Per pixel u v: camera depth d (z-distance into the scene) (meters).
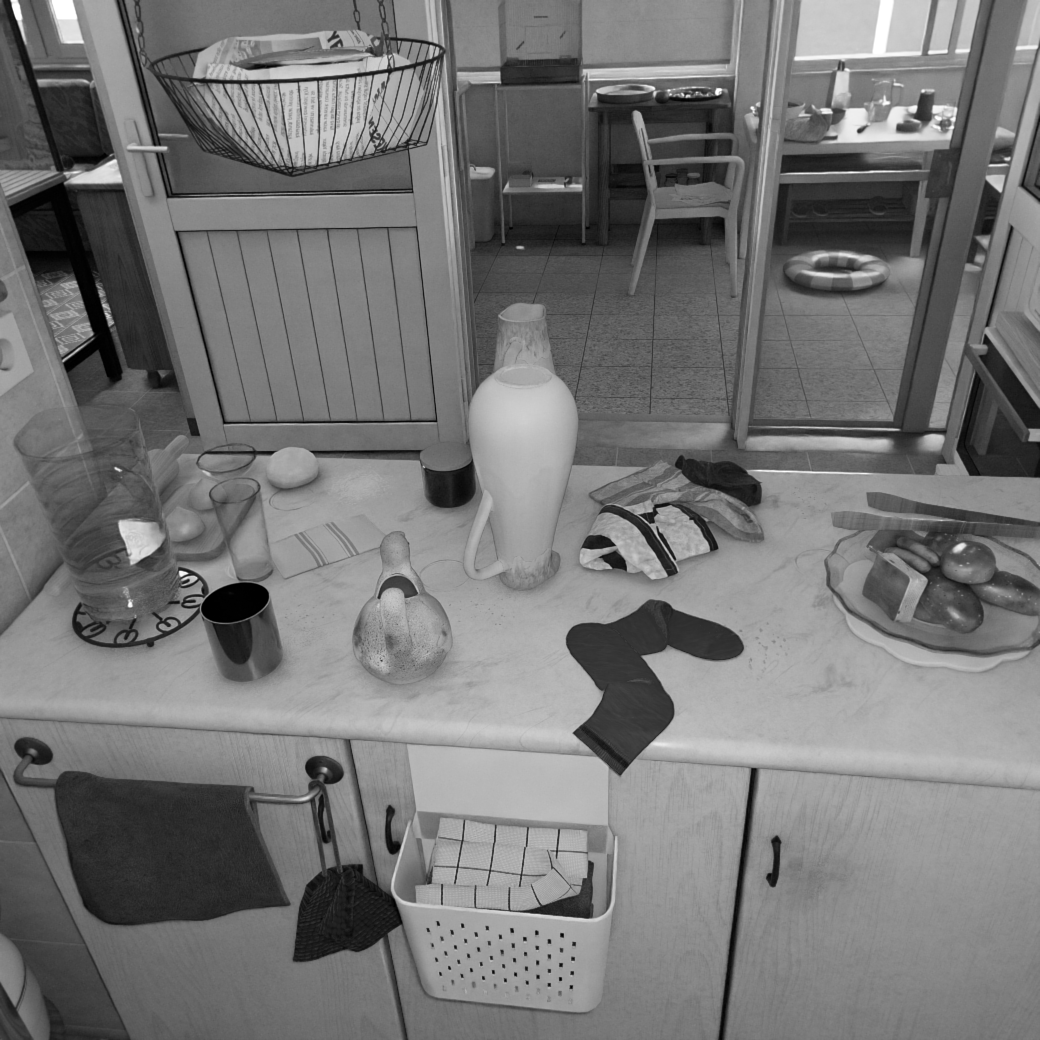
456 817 1.153
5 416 1.240
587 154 5.480
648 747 1.025
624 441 3.450
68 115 5.665
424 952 1.129
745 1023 1.319
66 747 1.182
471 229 5.387
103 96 2.988
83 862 1.166
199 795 1.114
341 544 1.361
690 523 1.318
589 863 1.132
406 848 1.148
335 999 1.426
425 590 1.142
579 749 1.037
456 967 1.140
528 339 1.281
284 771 1.156
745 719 1.043
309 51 0.893
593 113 5.444
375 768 1.130
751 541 1.325
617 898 1.205
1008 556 1.274
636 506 1.340
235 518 1.407
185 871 1.184
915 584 1.097
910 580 1.092
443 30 2.950
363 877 1.224
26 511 1.287
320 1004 1.439
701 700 1.070
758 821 1.094
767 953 1.227
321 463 1.569
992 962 1.175
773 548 1.312
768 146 2.814
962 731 1.017
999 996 1.209
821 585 1.238
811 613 1.191
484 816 1.145
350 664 1.146
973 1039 1.266
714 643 1.146
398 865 1.115
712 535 1.310
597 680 1.101
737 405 3.347
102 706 1.109
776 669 1.108
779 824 1.092
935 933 1.160
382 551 1.109
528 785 1.105
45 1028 1.437
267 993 1.441
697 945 1.236
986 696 1.059
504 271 5.122
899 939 1.175
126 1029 1.555
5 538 1.248
